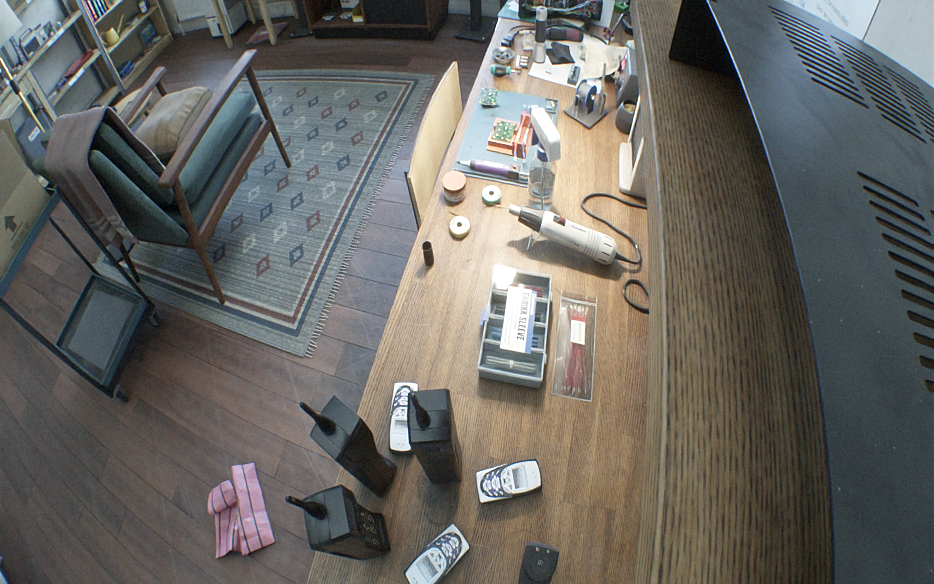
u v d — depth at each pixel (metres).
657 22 0.290
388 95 2.289
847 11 0.324
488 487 0.544
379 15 2.511
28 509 1.086
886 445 0.064
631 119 0.891
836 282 0.087
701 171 0.200
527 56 1.093
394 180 1.931
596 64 1.016
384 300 1.604
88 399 1.383
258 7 3.052
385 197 1.878
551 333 0.676
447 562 0.495
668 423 0.137
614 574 0.491
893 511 0.057
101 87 2.745
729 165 0.203
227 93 1.410
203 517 1.182
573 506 0.541
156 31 3.201
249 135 1.714
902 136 0.127
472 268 0.744
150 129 1.374
